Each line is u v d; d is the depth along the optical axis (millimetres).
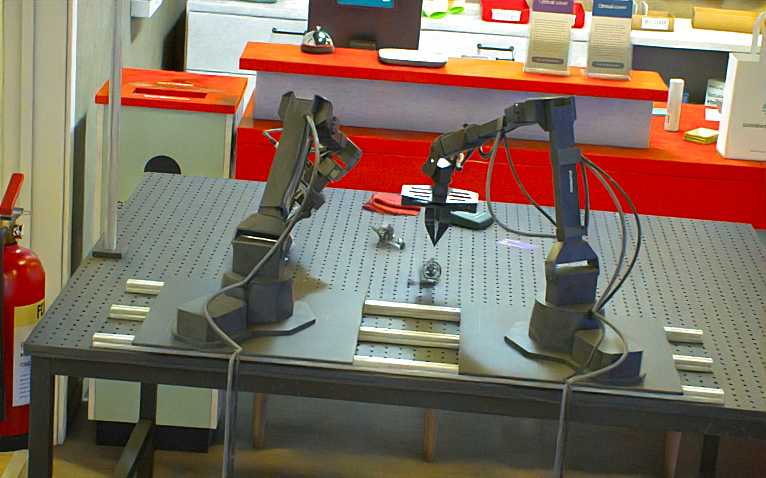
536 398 3036
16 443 3407
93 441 4709
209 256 3605
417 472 4669
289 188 3185
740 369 3203
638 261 3792
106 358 3061
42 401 3102
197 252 3624
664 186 4405
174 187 4079
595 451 4891
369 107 4471
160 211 3886
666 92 4285
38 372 3087
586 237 3937
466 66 4386
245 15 6450
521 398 3038
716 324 3433
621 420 3049
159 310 3195
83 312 3233
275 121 4474
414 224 3935
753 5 6470
